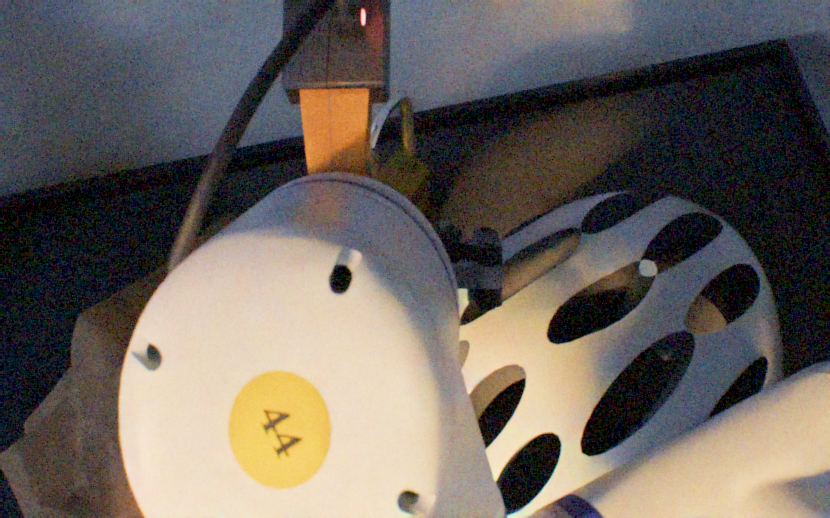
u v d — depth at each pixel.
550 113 0.910
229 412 0.380
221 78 0.871
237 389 0.379
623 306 0.701
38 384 0.801
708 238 0.734
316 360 0.377
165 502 0.384
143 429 0.382
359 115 0.526
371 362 0.376
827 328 0.812
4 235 0.862
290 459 0.380
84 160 0.896
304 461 0.380
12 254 0.853
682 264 0.690
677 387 0.651
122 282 0.839
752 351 0.682
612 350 0.650
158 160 0.911
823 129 0.883
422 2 0.862
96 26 0.819
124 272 0.843
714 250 0.700
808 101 0.896
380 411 0.378
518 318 0.657
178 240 0.440
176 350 0.379
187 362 0.379
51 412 0.767
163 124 0.888
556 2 0.888
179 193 0.876
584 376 0.640
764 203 0.864
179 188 0.879
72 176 0.904
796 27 0.955
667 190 0.872
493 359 0.646
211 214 0.872
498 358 0.646
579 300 0.679
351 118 0.527
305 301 0.375
